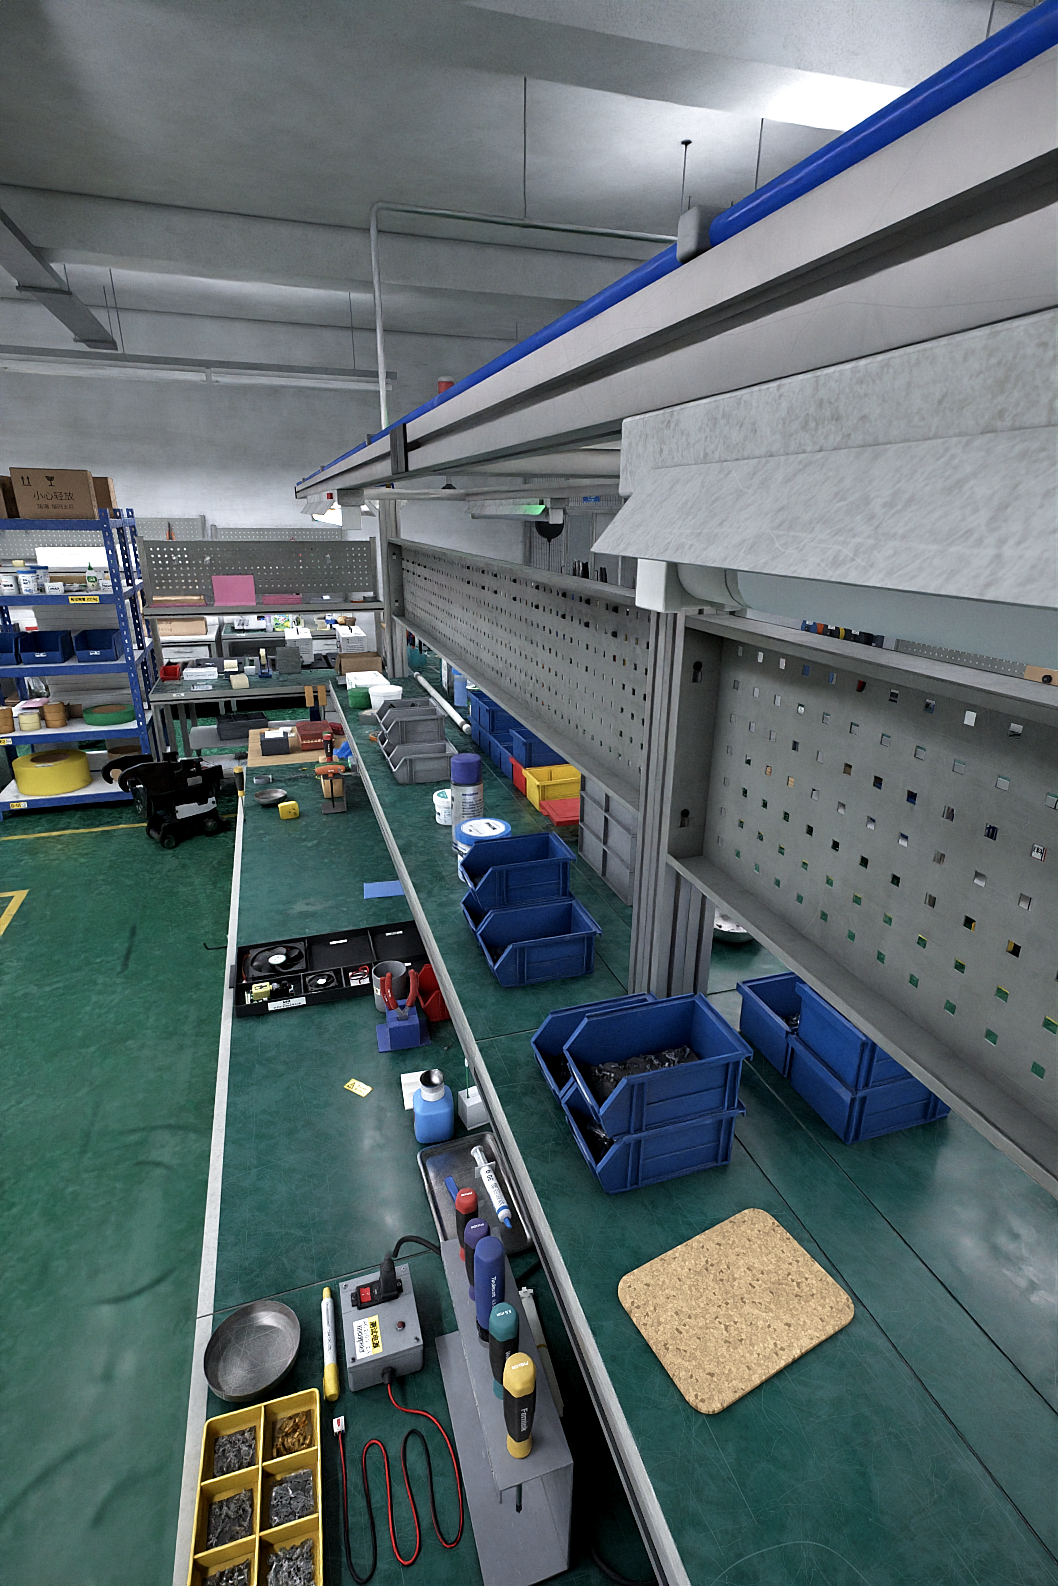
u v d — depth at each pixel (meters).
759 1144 0.850
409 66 2.881
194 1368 0.962
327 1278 1.070
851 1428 0.593
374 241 2.659
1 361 4.936
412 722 2.018
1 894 3.817
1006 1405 0.611
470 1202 0.881
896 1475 0.566
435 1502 0.836
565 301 5.017
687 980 1.033
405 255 4.624
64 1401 1.675
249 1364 0.955
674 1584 0.529
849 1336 0.657
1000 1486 0.562
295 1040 1.542
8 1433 1.621
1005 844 0.555
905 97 0.166
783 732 0.785
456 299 4.987
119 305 6.320
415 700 2.207
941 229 0.169
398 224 4.436
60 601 4.407
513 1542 0.800
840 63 2.448
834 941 0.743
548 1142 0.850
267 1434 0.893
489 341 7.319
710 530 0.207
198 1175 2.221
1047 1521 0.544
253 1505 0.832
